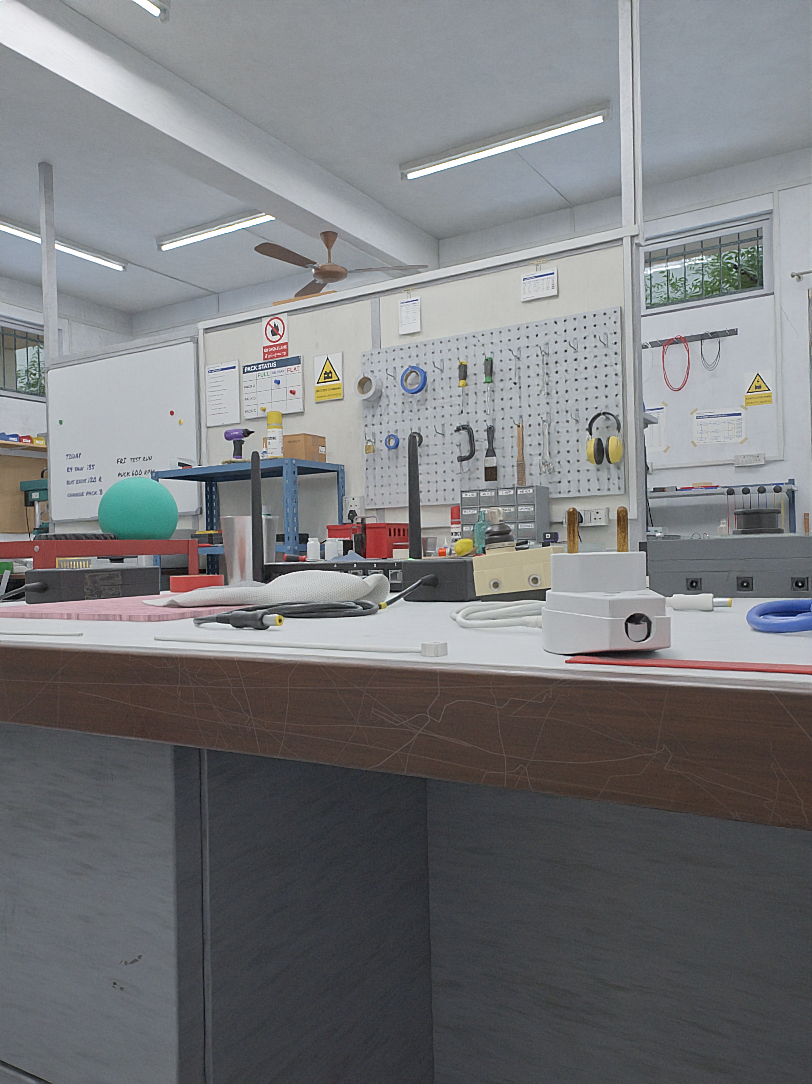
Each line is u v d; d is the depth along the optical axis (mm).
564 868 530
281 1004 448
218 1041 408
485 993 559
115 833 411
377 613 534
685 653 301
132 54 3786
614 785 252
